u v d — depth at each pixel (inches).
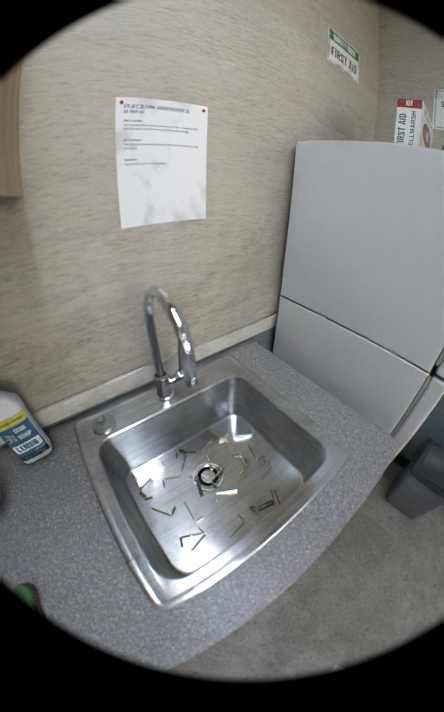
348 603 26.76
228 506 21.97
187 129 17.34
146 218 19.22
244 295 31.79
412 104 17.03
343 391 30.97
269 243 30.53
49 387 19.15
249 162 23.03
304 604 27.68
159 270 22.45
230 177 22.58
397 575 29.70
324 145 21.63
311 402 26.56
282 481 24.66
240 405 31.50
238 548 13.75
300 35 16.98
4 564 8.02
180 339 15.14
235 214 25.17
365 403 28.62
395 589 27.21
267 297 35.11
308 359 34.34
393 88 27.42
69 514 13.73
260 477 25.04
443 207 15.61
